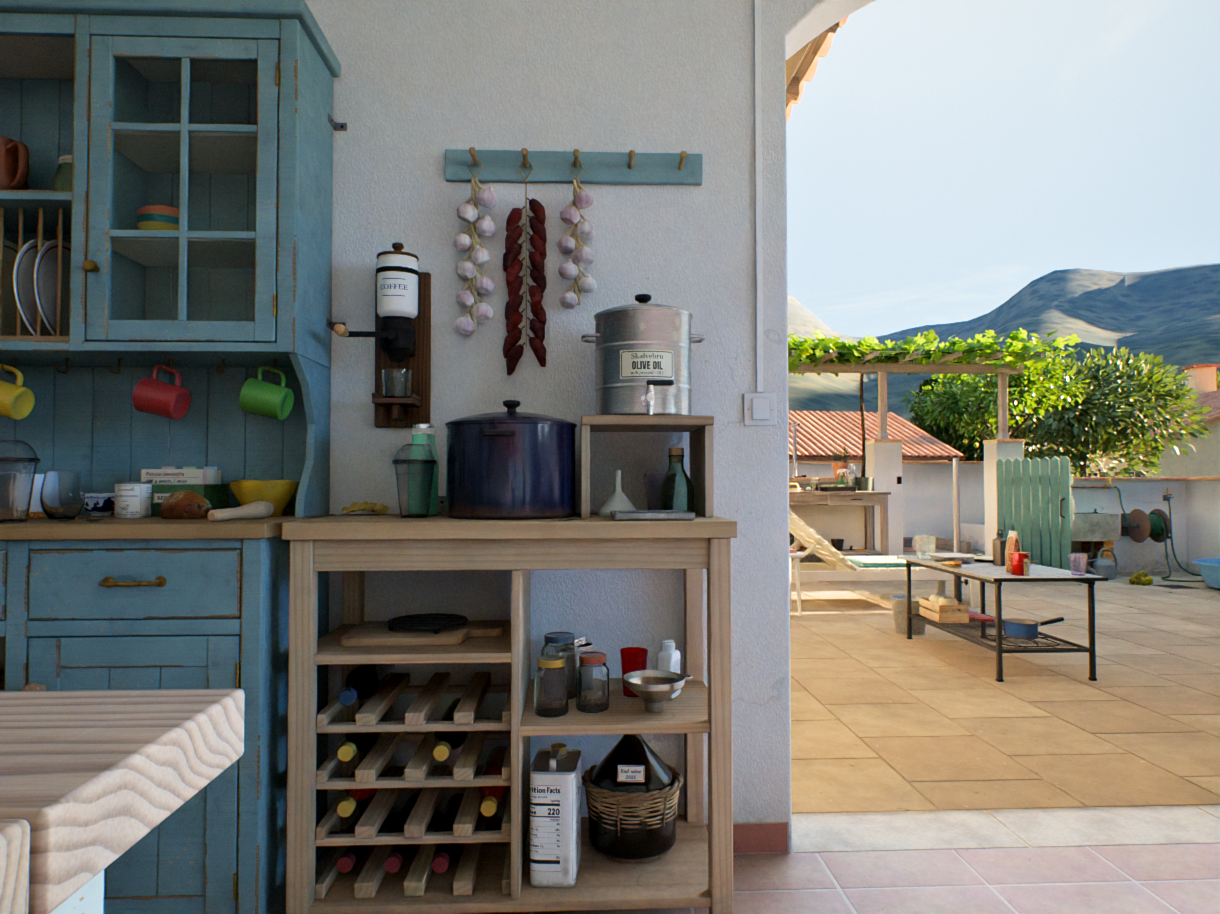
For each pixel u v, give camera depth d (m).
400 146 2.105
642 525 1.655
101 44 1.796
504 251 2.110
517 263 2.068
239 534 1.588
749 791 2.098
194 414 2.038
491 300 2.104
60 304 1.842
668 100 2.141
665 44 2.145
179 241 1.793
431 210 2.104
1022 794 2.488
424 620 1.852
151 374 2.036
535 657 2.083
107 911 1.576
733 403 2.126
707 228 2.136
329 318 2.052
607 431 2.052
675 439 2.116
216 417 2.041
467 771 1.673
